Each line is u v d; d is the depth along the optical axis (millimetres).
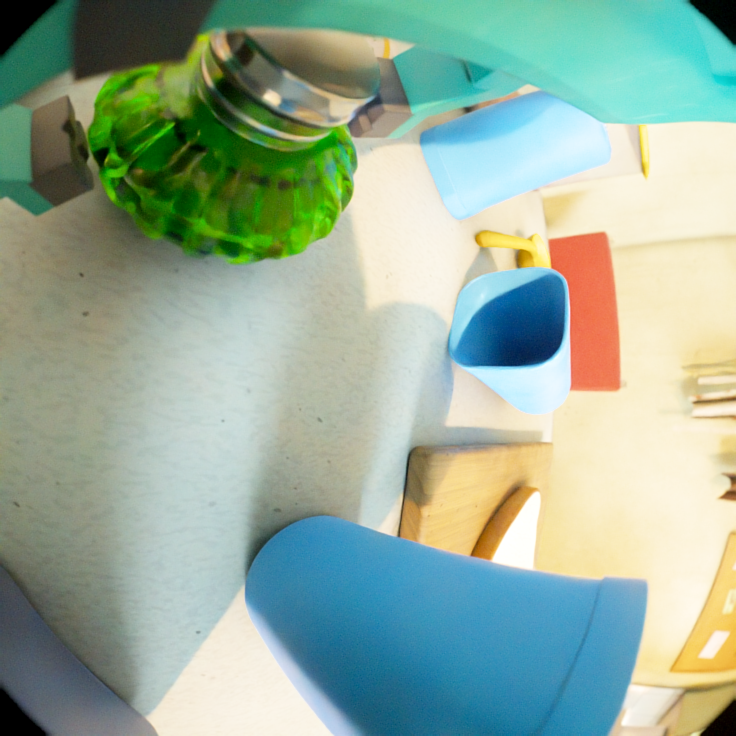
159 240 68
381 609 51
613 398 861
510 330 202
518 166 133
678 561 610
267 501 91
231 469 83
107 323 60
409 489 134
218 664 71
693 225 592
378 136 72
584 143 108
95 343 58
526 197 307
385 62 55
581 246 572
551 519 968
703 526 576
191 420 75
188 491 74
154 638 59
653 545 689
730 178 348
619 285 856
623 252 840
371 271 124
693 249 655
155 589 63
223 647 74
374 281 126
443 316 164
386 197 132
